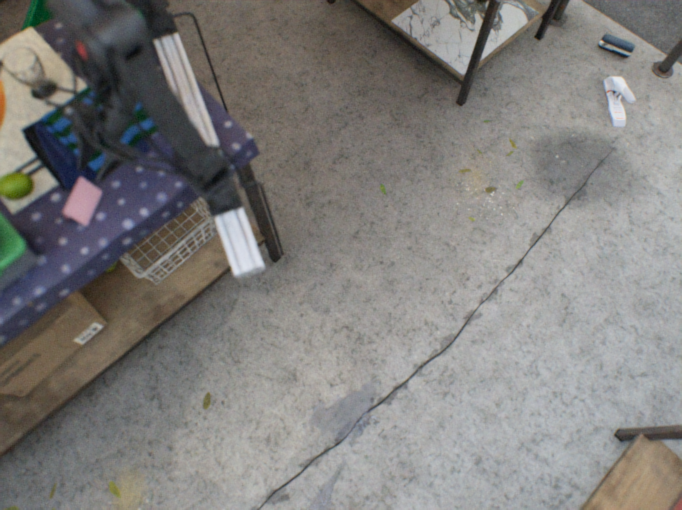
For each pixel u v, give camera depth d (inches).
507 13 83.22
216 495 59.19
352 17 90.06
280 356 65.80
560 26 89.70
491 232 73.33
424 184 76.43
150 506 58.67
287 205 74.72
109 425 62.17
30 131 42.54
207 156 35.02
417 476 60.25
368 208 74.67
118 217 40.37
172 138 32.34
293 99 82.58
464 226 73.67
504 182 76.73
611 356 66.29
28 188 39.84
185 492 59.30
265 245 72.09
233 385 64.26
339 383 64.49
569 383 64.84
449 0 84.26
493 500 59.33
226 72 84.69
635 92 83.99
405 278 70.33
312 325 67.50
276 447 61.36
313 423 62.51
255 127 80.27
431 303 68.92
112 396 63.55
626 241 73.00
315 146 78.95
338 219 73.89
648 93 83.93
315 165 77.56
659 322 68.21
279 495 59.27
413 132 80.23
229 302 68.64
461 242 72.63
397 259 71.46
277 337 66.79
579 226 73.88
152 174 42.01
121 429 62.00
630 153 79.11
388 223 73.72
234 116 81.08
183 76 44.69
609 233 73.48
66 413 62.67
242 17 89.75
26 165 42.02
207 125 42.61
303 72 84.88
